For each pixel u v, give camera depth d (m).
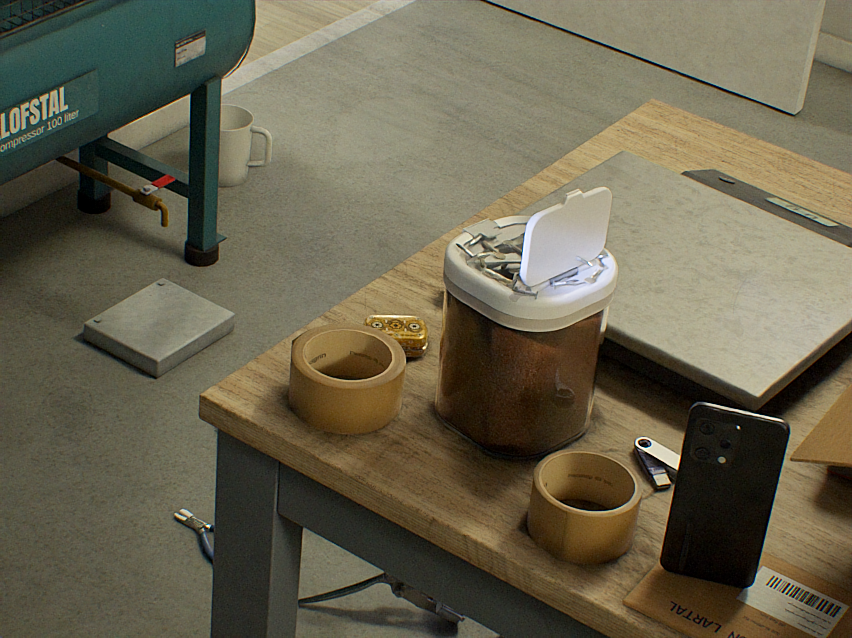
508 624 1.561
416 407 1.666
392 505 1.564
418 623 2.734
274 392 1.665
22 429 3.026
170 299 3.312
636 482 1.526
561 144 4.007
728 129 2.171
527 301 1.524
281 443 1.614
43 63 2.906
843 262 1.852
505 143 3.988
